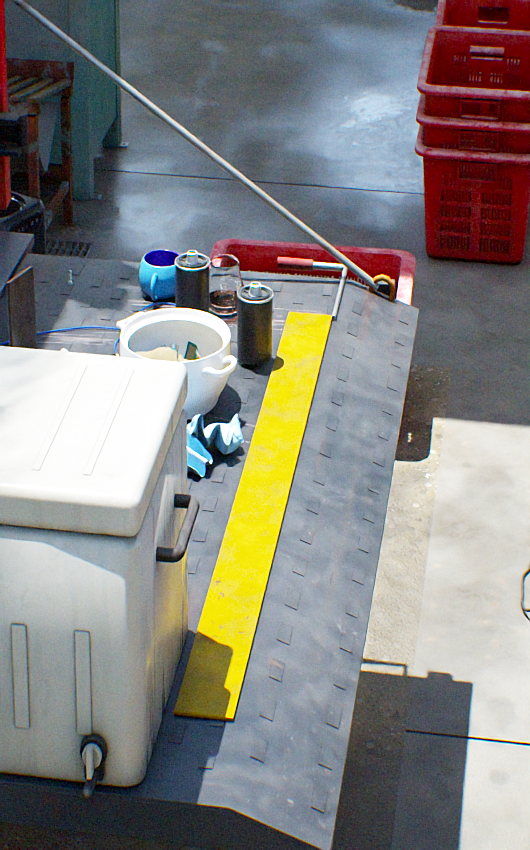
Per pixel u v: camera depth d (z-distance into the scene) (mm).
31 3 7106
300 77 8427
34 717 3104
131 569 3005
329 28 8970
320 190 7404
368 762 4584
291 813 3124
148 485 3038
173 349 4211
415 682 4845
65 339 4412
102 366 3315
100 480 3006
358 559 3757
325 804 3168
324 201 7318
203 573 3634
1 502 2997
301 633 3509
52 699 3089
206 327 4229
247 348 4290
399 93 8278
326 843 3096
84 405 3202
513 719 4726
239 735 3236
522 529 5436
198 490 3879
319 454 4011
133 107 8108
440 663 4911
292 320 4489
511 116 6682
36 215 6342
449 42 7181
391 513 5498
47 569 3020
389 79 8418
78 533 3007
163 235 7048
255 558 3664
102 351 4368
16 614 3052
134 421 3159
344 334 4458
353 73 8476
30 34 7142
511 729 4693
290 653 3452
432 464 5725
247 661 3398
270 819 3096
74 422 3154
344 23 9031
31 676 3082
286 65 8551
